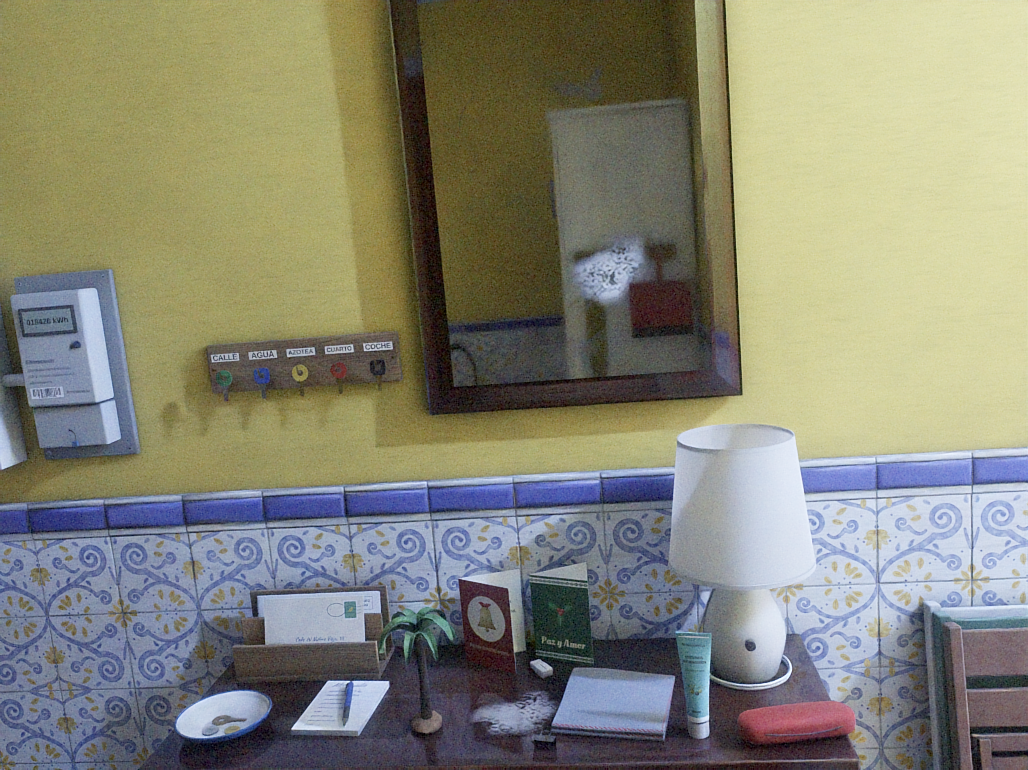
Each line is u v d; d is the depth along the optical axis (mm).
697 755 1201
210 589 1640
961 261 1416
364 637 1522
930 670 1482
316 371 1542
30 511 1646
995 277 1414
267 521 1603
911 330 1442
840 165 1411
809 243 1435
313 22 1459
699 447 1443
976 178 1393
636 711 1288
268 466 1597
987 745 1388
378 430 1564
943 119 1383
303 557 1609
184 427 1602
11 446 1602
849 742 1201
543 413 1528
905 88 1382
